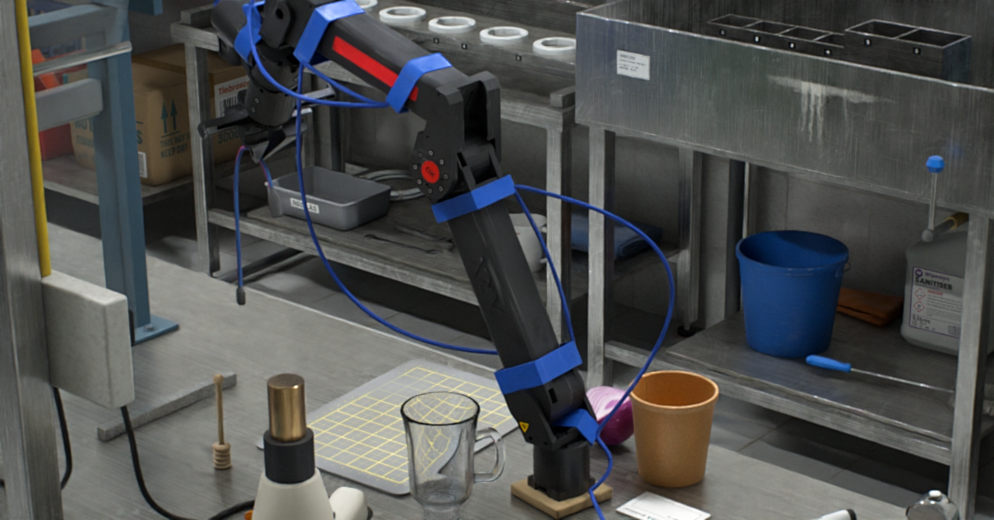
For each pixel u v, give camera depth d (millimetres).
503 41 4359
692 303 4608
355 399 2411
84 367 1928
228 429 2344
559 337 4234
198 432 2337
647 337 4635
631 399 2184
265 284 4962
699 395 2234
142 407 2367
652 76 3797
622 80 3846
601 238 4016
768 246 4095
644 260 4502
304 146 5289
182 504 2171
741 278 4008
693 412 2157
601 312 4071
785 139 3642
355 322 4731
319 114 5317
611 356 4095
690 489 2195
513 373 2129
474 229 2113
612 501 2170
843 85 3532
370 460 2259
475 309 4801
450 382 2455
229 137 5145
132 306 2599
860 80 3507
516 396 2123
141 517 2144
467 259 2131
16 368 1933
